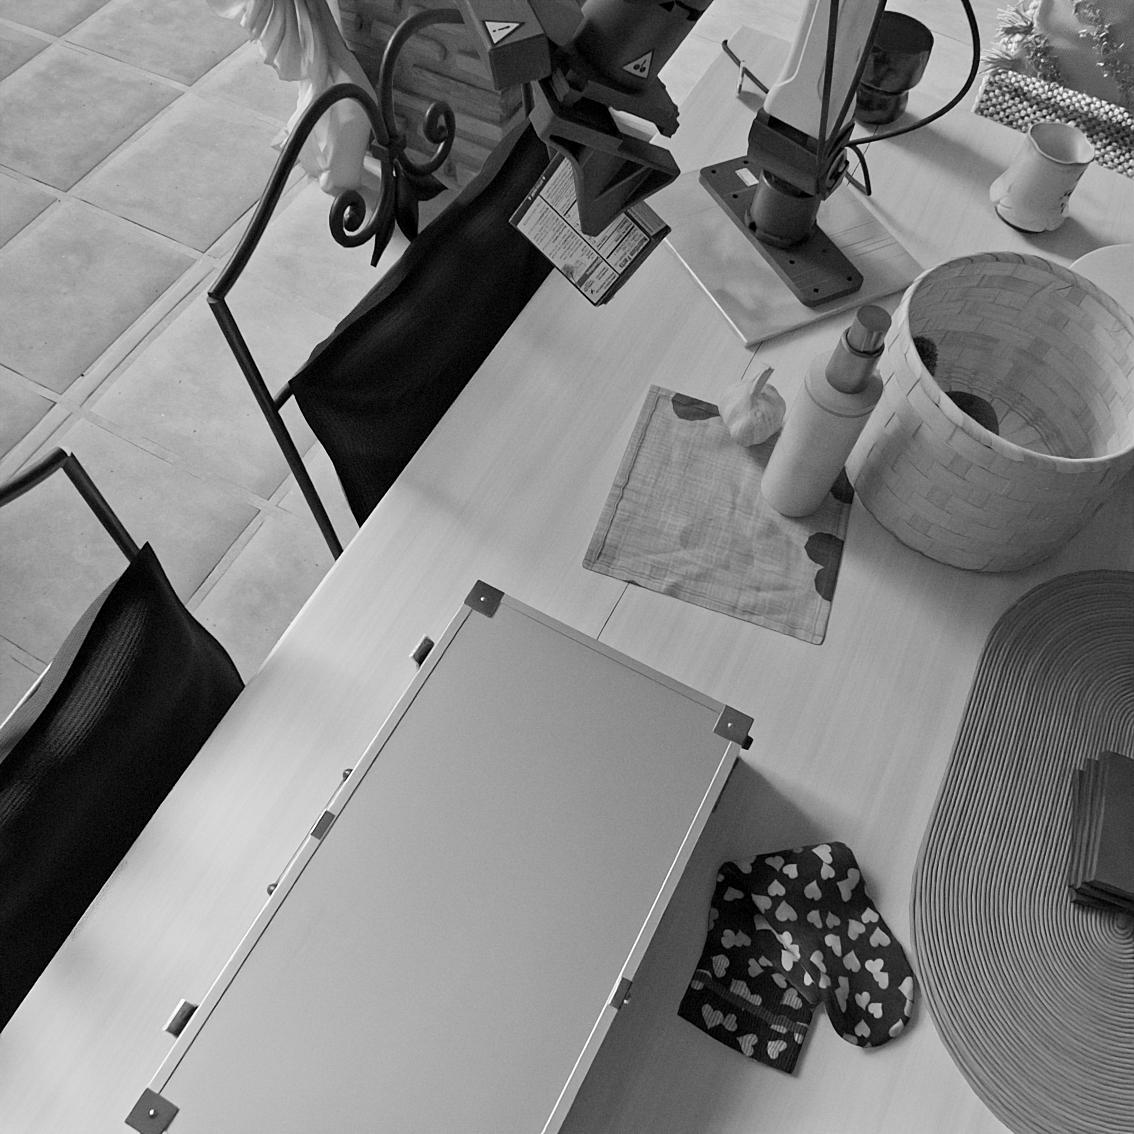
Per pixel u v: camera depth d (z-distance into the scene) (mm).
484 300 917
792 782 706
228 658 818
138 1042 589
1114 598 788
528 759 634
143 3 2390
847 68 782
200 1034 538
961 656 766
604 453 838
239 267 735
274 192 741
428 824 609
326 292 1934
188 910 632
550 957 575
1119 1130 589
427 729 639
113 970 609
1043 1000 627
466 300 890
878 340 655
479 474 818
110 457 1708
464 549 782
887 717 736
